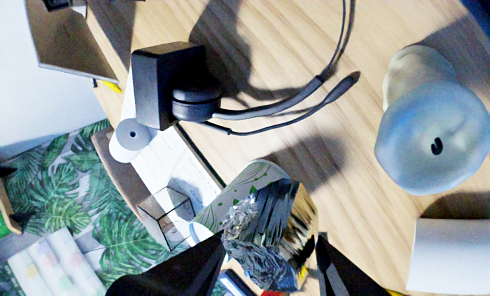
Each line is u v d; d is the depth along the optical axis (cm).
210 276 9.7
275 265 8.8
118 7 35.3
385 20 13.9
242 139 27.9
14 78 71.6
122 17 35.4
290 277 9.0
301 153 23.3
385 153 7.6
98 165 134.3
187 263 8.3
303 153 23.1
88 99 123.7
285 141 24.0
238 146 28.8
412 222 17.7
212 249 9.6
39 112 98.9
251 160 28.3
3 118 79.9
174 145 36.5
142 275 7.0
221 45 24.5
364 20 14.9
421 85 6.0
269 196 9.8
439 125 6.5
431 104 5.9
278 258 8.3
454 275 10.6
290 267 8.5
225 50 24.4
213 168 33.9
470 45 10.5
